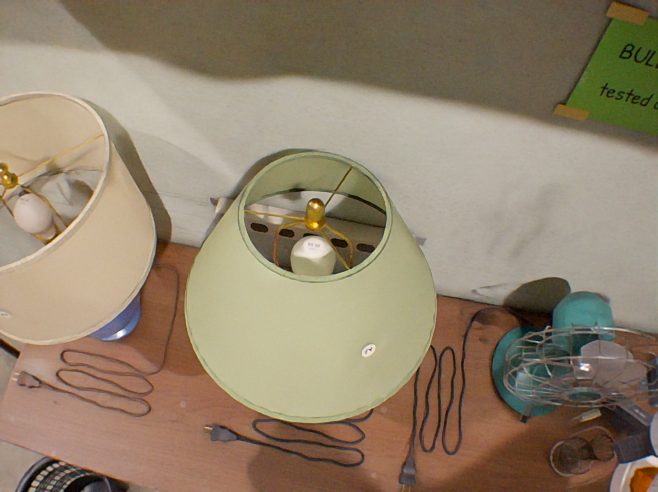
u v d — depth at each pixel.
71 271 0.635
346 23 0.584
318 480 0.927
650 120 0.597
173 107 0.769
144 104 0.774
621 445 0.700
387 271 0.572
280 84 0.690
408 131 0.722
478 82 0.620
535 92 0.612
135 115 0.801
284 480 0.924
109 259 0.689
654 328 1.086
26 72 0.750
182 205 1.020
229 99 0.733
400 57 0.612
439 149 0.741
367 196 0.798
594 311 0.807
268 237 1.064
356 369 0.624
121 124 0.828
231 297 0.596
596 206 0.772
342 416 0.670
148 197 1.018
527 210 0.819
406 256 0.617
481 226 0.884
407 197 0.856
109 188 0.653
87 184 1.020
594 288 0.987
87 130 0.775
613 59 0.537
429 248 0.980
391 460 0.950
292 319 0.562
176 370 1.017
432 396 1.016
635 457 0.687
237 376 0.654
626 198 0.740
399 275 0.599
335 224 0.943
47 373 0.994
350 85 0.668
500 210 0.834
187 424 0.965
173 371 1.015
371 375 0.645
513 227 0.868
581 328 0.799
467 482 0.933
